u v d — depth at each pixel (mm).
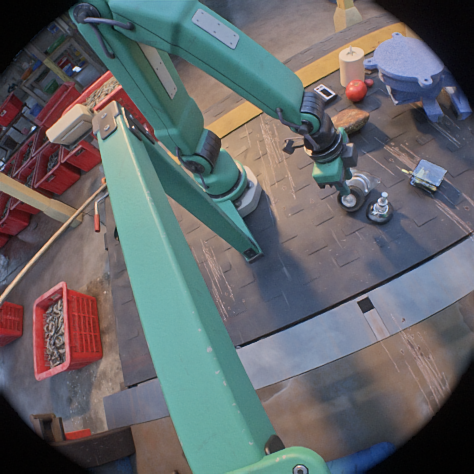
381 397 421
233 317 609
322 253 576
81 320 1624
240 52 293
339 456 406
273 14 2396
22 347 2097
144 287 116
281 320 559
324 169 431
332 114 709
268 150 759
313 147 404
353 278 527
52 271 2287
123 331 736
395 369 430
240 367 105
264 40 2249
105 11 244
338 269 548
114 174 164
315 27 2023
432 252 475
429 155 545
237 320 602
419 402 386
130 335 718
